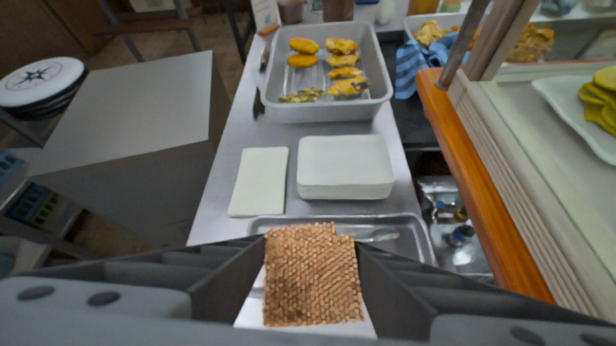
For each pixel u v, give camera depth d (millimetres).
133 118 920
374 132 561
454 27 796
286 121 583
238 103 664
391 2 826
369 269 93
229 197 482
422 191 612
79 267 58
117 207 1010
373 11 957
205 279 54
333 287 106
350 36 761
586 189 209
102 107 978
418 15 819
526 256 212
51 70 1273
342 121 591
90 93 1047
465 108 301
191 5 3446
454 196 651
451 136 301
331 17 867
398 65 727
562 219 189
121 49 3067
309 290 108
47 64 1318
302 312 105
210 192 493
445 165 812
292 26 750
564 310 53
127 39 2084
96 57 2985
